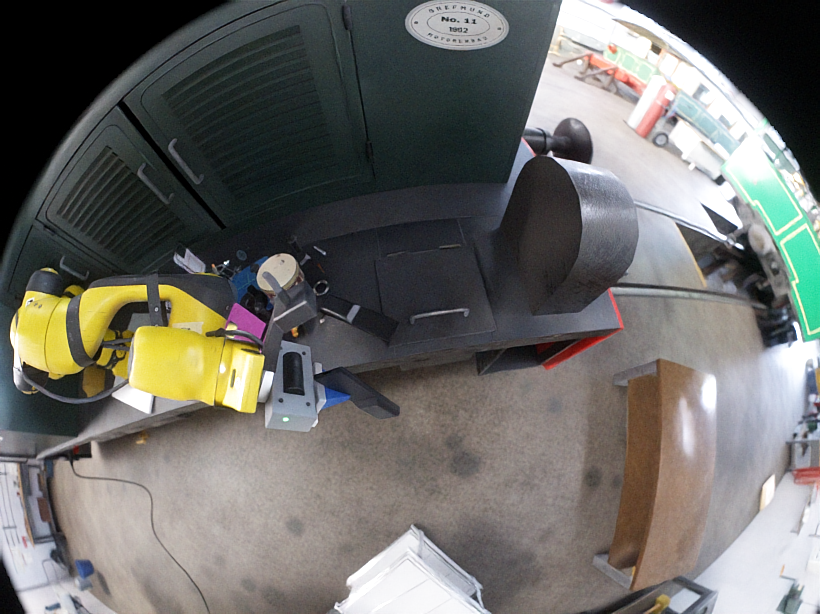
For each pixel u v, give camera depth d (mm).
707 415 1011
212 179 400
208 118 223
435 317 594
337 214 638
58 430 431
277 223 639
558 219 383
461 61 243
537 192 409
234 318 466
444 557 1328
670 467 984
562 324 601
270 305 603
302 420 334
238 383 252
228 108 227
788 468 1279
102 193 184
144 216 368
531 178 406
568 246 386
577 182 302
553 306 554
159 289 239
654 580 915
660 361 1042
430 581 1063
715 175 1758
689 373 1037
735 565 1023
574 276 419
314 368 389
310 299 259
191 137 244
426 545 1348
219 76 130
